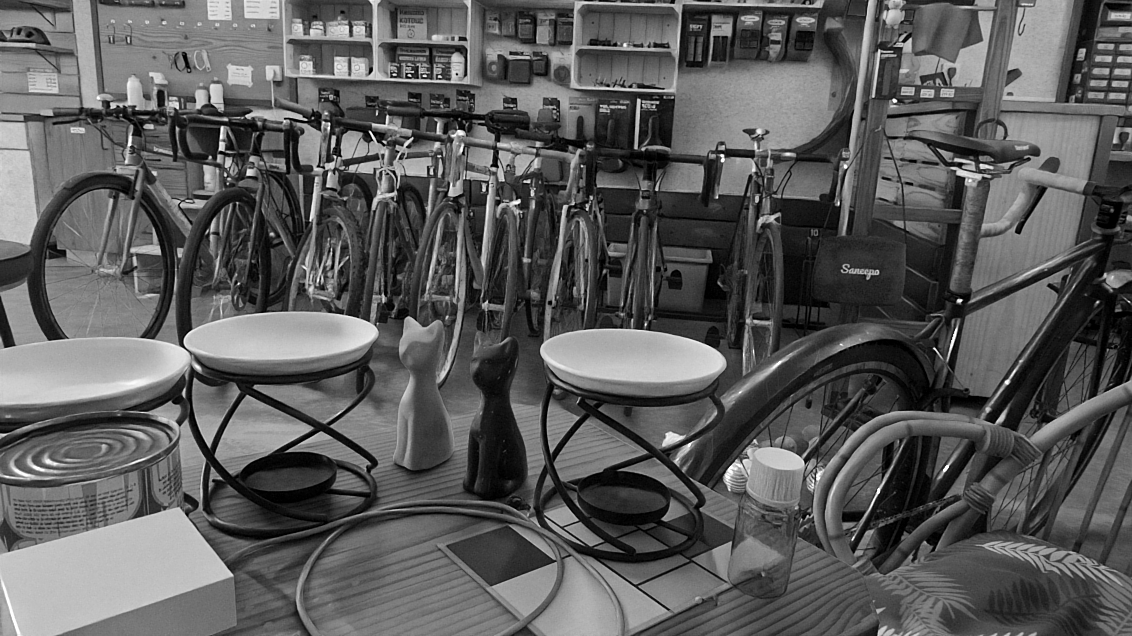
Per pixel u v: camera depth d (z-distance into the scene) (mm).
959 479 2241
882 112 2561
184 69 4711
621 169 4326
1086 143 2578
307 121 2701
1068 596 836
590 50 4151
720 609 428
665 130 4176
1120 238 3936
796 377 909
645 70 4320
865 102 4134
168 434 362
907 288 3005
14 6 4779
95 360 466
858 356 995
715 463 882
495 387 531
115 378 460
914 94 2541
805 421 2643
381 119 4498
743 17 4011
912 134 995
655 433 2471
